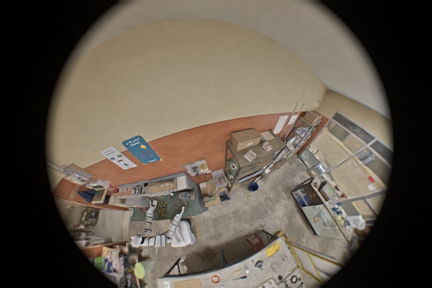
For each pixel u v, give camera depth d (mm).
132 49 144
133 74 235
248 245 1005
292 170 2287
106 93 197
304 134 1237
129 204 781
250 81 542
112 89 209
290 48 306
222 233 1278
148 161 754
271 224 1274
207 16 144
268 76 531
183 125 648
